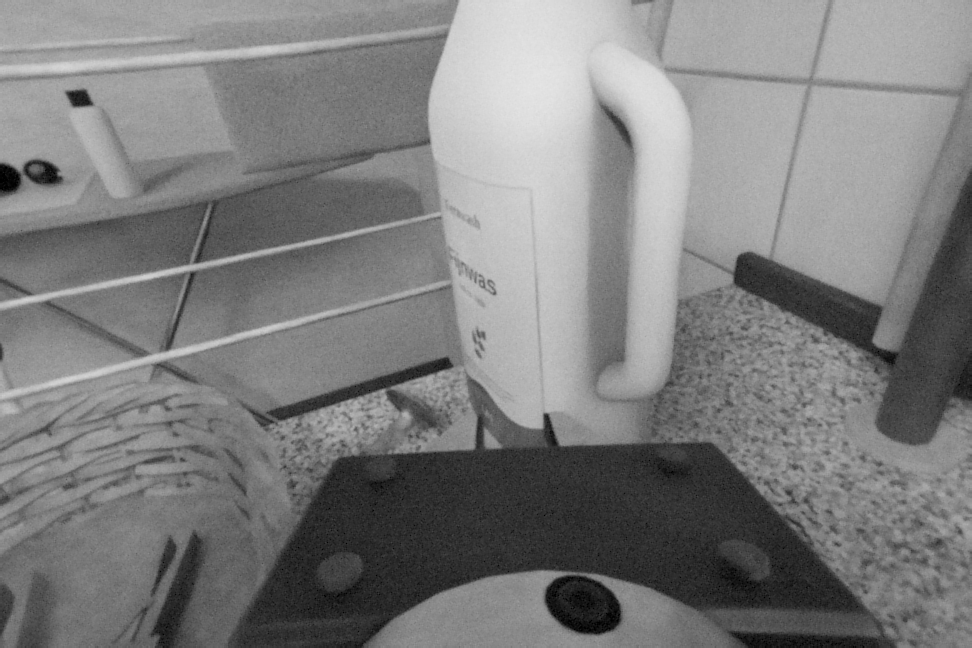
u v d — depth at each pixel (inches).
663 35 15.31
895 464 11.15
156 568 10.00
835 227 14.60
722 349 14.85
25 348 54.79
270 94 21.64
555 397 9.65
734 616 2.75
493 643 2.28
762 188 16.35
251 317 60.76
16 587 10.58
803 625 2.72
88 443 11.49
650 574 3.00
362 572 3.13
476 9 7.78
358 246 61.31
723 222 18.11
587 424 10.10
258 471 8.92
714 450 4.27
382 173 58.60
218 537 10.87
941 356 10.25
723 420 12.59
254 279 58.98
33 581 10.23
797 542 3.23
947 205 10.71
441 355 72.25
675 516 3.48
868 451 11.44
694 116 18.14
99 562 10.77
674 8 17.88
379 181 58.87
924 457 11.04
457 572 3.08
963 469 11.05
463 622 2.43
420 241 63.69
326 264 60.96
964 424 11.99
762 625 2.72
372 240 61.57
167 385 11.36
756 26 15.31
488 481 3.97
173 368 50.60
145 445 11.70
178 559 10.09
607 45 7.30
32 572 10.32
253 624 2.85
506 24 7.43
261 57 12.24
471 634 2.36
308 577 3.13
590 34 7.37
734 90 16.43
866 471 11.14
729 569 2.98
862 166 13.60
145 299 56.25
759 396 13.16
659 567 3.05
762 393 13.24
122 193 39.40
